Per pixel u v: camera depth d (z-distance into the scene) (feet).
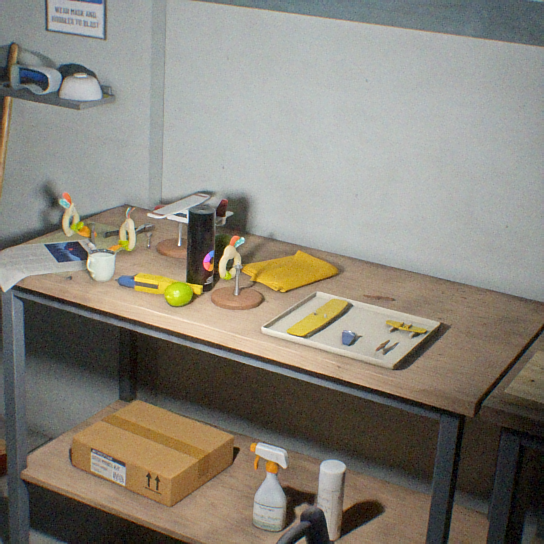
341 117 9.135
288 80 9.273
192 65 9.691
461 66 8.507
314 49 9.072
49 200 10.967
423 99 8.738
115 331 11.052
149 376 11.001
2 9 10.544
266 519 8.895
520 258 8.734
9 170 11.110
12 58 10.542
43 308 11.445
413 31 8.612
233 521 9.038
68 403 11.676
